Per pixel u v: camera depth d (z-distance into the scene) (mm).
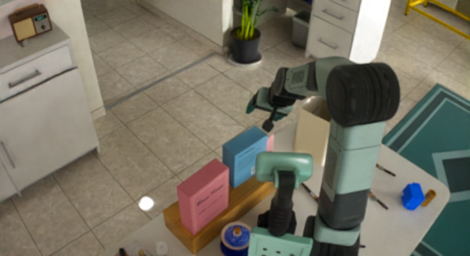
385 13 3152
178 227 1189
